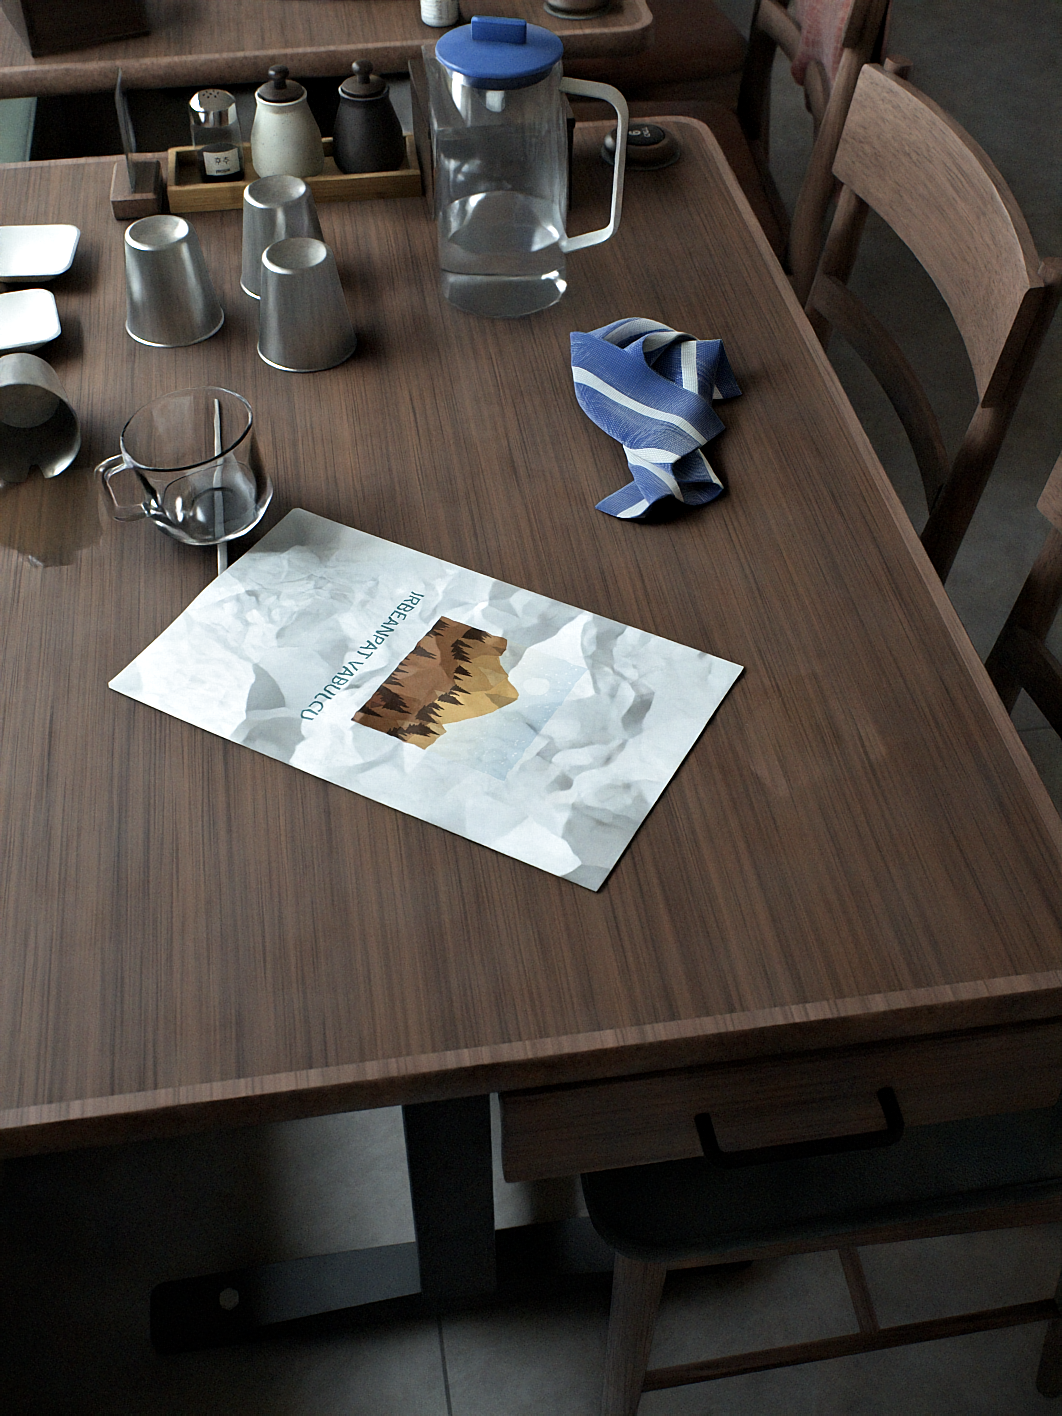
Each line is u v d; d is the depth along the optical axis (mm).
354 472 1152
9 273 1302
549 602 1052
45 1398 1426
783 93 3225
